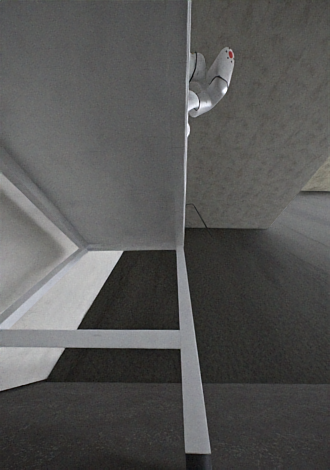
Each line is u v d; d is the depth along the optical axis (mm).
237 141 1610
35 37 282
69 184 538
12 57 302
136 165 480
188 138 1591
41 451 259
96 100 353
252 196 2195
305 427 346
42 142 428
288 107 1379
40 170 496
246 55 1136
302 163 1797
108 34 278
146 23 269
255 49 1112
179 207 572
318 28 1037
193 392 272
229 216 2535
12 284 594
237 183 2023
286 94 1309
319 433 322
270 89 1284
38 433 312
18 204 609
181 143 392
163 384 726
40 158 464
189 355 326
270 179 1971
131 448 269
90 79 326
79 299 1039
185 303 452
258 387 688
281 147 1655
